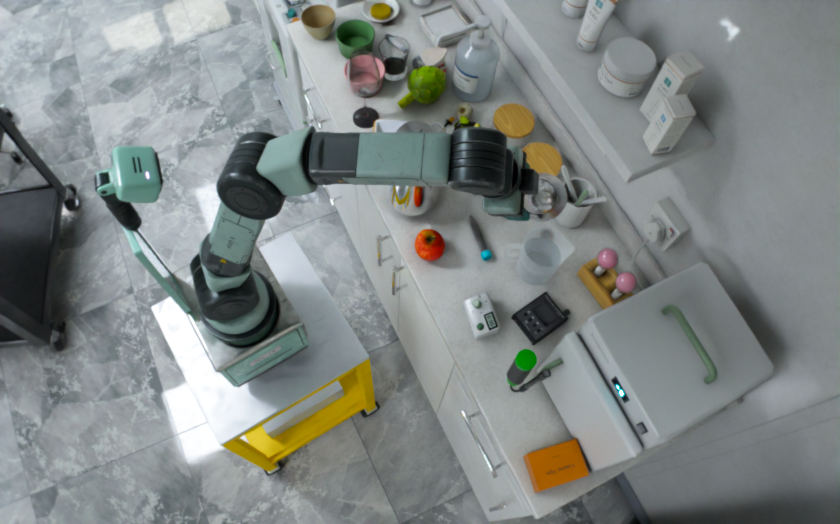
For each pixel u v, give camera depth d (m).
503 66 1.715
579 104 1.097
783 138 0.927
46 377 2.172
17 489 1.991
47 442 2.071
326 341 1.534
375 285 2.228
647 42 1.145
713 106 1.049
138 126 2.669
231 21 2.958
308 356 1.516
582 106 1.091
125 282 2.351
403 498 2.064
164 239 2.437
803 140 0.889
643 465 1.884
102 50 2.859
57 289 2.324
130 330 2.269
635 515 2.061
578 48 1.150
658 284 1.092
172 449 2.092
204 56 2.854
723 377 1.020
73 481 2.020
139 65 2.822
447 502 2.064
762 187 1.012
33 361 2.195
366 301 2.363
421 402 2.208
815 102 0.840
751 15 0.886
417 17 1.788
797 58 0.839
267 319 1.268
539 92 1.608
